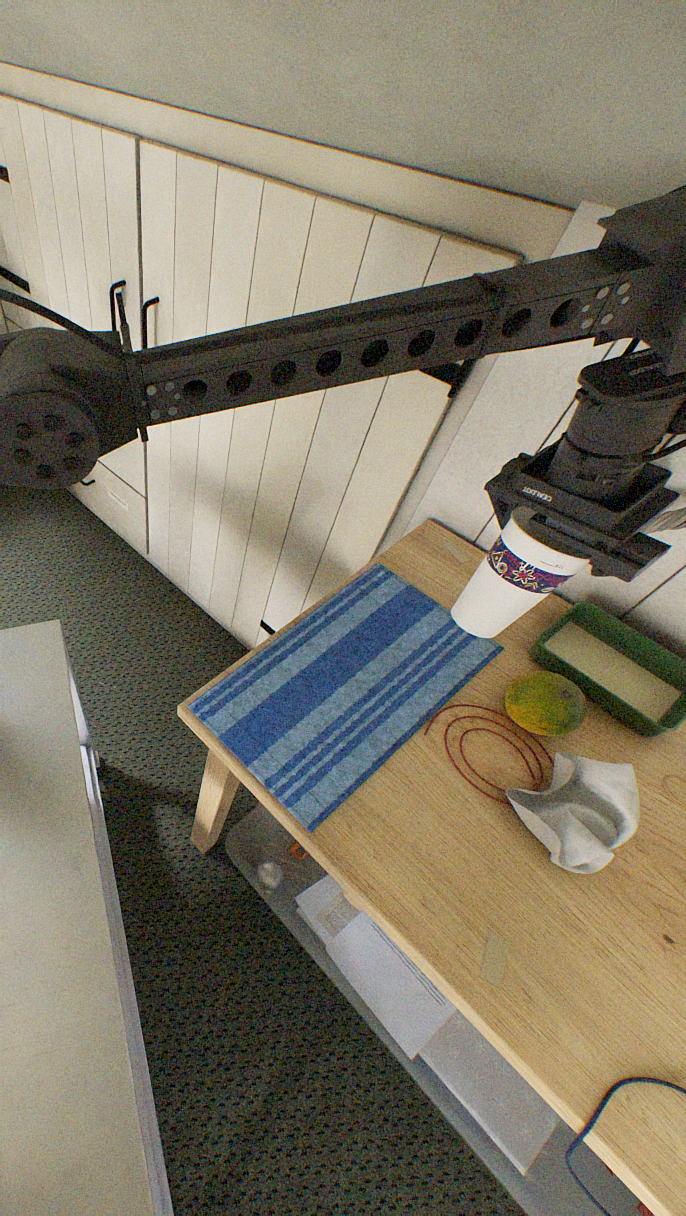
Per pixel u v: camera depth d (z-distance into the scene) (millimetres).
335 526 1027
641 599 689
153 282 1052
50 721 756
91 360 302
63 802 689
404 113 543
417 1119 1003
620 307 299
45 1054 542
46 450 312
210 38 592
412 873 557
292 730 649
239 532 1286
